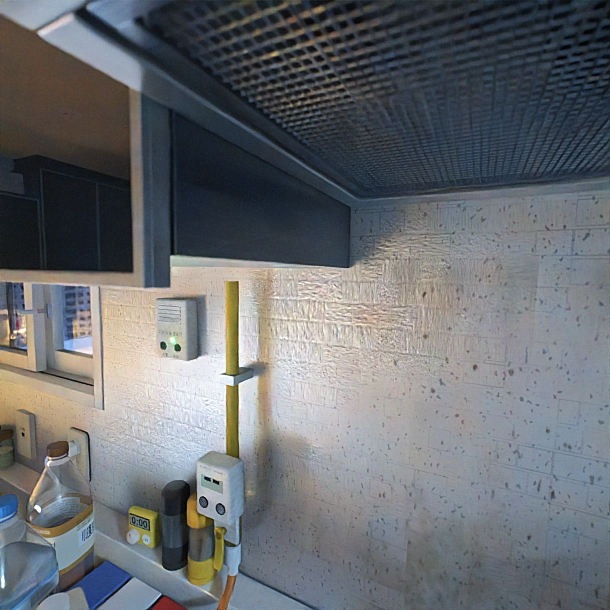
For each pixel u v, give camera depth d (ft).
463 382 1.450
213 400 2.079
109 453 2.586
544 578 1.369
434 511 1.541
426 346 1.506
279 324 1.832
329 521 1.785
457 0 0.949
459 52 1.165
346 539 1.748
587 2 0.424
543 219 1.285
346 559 1.756
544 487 1.345
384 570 1.668
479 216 1.379
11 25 0.786
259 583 2.008
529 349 1.335
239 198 0.876
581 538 1.304
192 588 1.994
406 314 1.535
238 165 0.864
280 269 1.805
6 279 0.873
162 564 2.113
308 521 1.842
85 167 0.705
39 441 3.030
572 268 1.257
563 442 1.307
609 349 1.227
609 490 1.256
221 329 2.011
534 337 1.325
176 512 2.056
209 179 0.777
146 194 0.639
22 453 3.098
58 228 0.763
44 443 2.995
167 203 0.683
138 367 2.364
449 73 1.284
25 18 0.434
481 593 1.478
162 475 2.337
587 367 1.258
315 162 1.006
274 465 1.914
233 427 1.826
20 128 0.801
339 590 1.788
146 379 2.336
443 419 1.496
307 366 1.776
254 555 2.027
